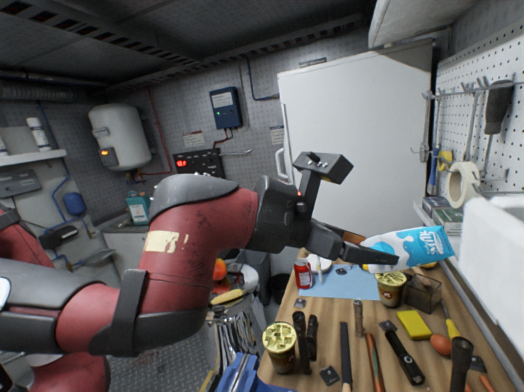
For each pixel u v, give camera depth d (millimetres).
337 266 1033
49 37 1090
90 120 1856
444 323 695
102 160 1902
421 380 553
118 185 2251
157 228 263
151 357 1798
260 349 1500
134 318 221
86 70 1591
